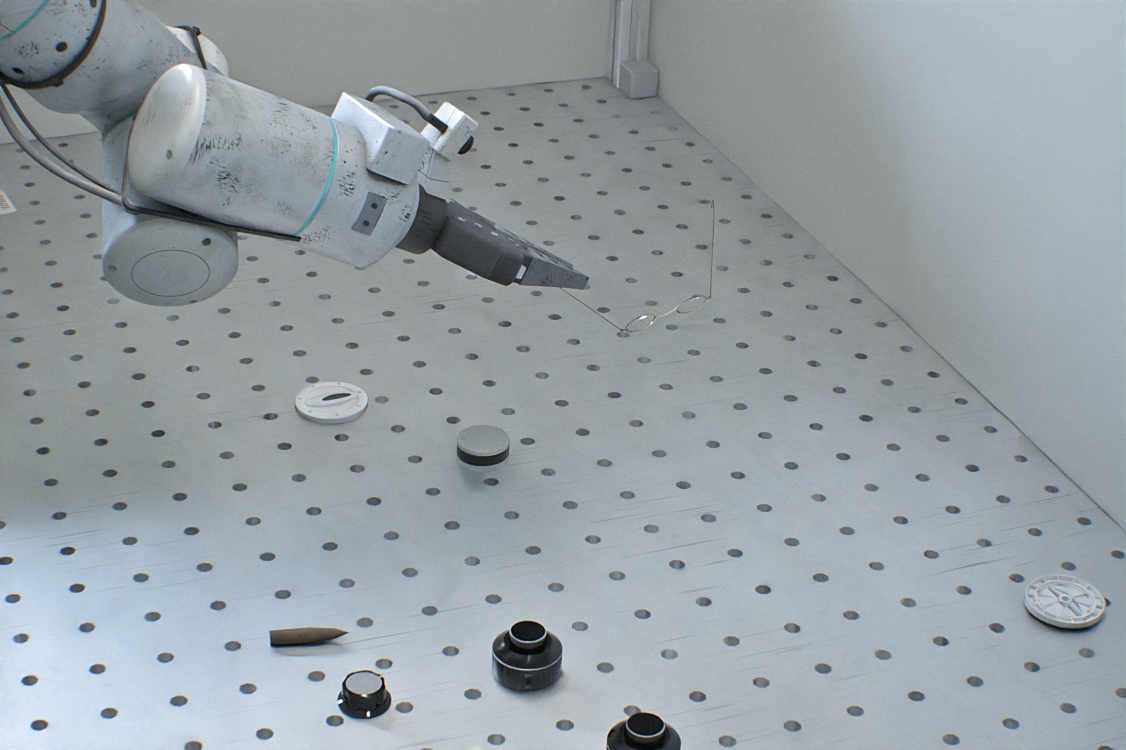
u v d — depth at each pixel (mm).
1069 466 1584
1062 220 1539
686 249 1946
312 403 1636
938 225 1734
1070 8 1477
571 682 1331
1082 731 1295
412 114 2241
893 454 1612
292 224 1314
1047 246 1567
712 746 1275
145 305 1799
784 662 1358
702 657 1360
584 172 2108
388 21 2230
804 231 1995
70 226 1947
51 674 1311
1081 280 1526
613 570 1451
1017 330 1632
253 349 1731
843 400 1689
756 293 1865
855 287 1885
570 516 1513
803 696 1324
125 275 1341
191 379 1680
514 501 1529
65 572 1418
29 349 1717
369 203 1329
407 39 2251
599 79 2364
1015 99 1577
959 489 1567
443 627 1381
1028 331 1615
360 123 1350
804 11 1919
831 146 1912
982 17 1604
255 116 1274
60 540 1455
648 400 1677
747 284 1882
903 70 1749
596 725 1290
